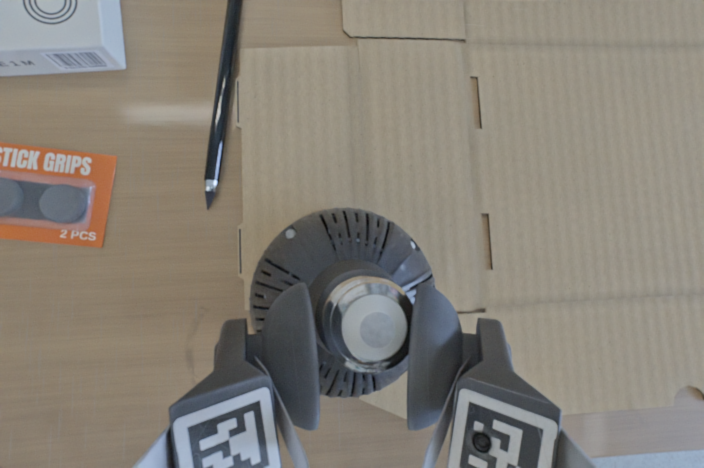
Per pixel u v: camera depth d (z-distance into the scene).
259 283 0.198
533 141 0.239
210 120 0.223
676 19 0.258
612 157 0.244
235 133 0.224
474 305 0.226
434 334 0.097
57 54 0.200
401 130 0.231
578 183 0.240
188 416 0.073
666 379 0.234
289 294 0.108
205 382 0.078
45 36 0.195
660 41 0.256
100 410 0.203
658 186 0.245
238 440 0.078
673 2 0.259
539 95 0.243
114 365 0.206
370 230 0.175
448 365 0.097
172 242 0.215
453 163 0.233
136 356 0.207
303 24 0.235
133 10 0.225
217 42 0.228
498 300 0.228
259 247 0.217
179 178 0.219
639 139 0.247
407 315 0.107
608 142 0.245
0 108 0.213
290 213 0.220
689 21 0.259
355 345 0.102
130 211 0.214
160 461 0.070
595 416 0.230
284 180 0.221
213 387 0.077
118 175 0.215
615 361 0.231
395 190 0.228
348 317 0.104
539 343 0.228
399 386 0.217
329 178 0.224
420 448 0.218
